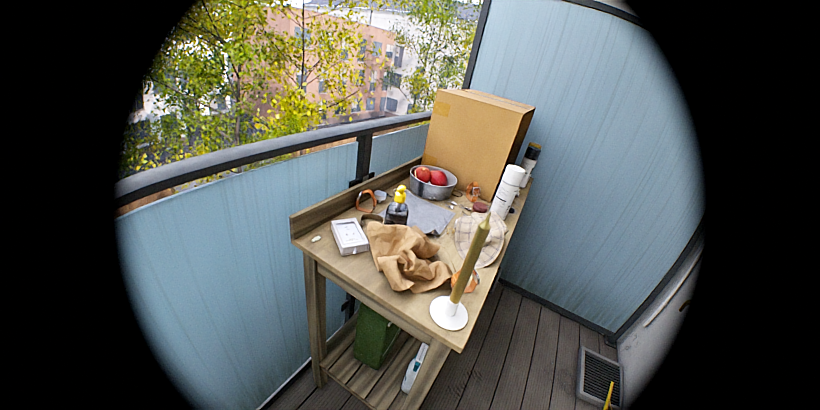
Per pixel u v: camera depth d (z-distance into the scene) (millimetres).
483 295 613
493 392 1206
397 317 599
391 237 640
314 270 696
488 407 1139
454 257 714
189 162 418
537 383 1272
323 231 704
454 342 493
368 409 1054
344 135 724
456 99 966
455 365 1304
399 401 898
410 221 823
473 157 1016
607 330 1538
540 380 1289
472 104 943
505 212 921
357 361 1000
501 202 904
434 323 523
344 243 639
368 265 628
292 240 655
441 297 579
